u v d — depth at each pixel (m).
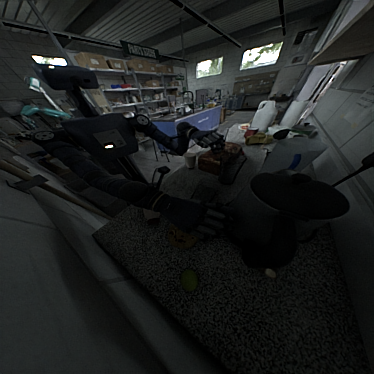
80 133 0.525
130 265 0.272
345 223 0.266
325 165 0.434
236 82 6.220
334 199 0.148
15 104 3.303
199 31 4.166
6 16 2.541
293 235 0.129
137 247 0.304
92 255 0.251
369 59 0.527
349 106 0.504
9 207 0.234
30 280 0.123
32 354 0.078
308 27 4.155
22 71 3.346
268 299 0.208
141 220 0.371
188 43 5.034
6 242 0.150
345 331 0.174
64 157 0.453
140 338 0.137
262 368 0.158
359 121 0.401
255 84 6.049
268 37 4.815
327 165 0.423
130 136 0.668
